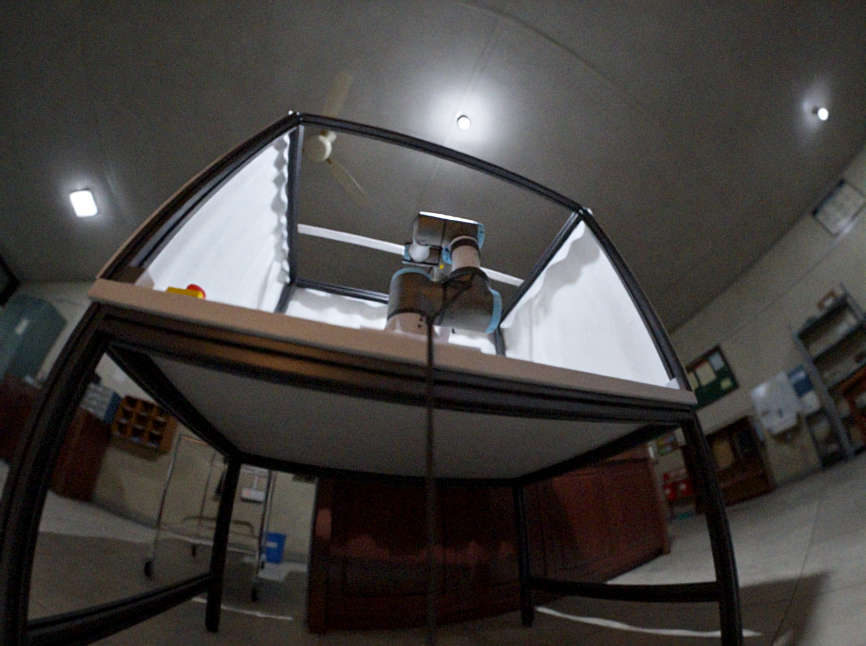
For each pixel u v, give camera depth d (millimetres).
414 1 1146
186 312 286
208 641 442
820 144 1080
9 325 1324
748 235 2358
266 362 303
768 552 606
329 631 757
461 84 1652
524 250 2950
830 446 1347
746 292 2805
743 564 647
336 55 1428
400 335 391
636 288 783
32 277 1948
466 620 950
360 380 332
